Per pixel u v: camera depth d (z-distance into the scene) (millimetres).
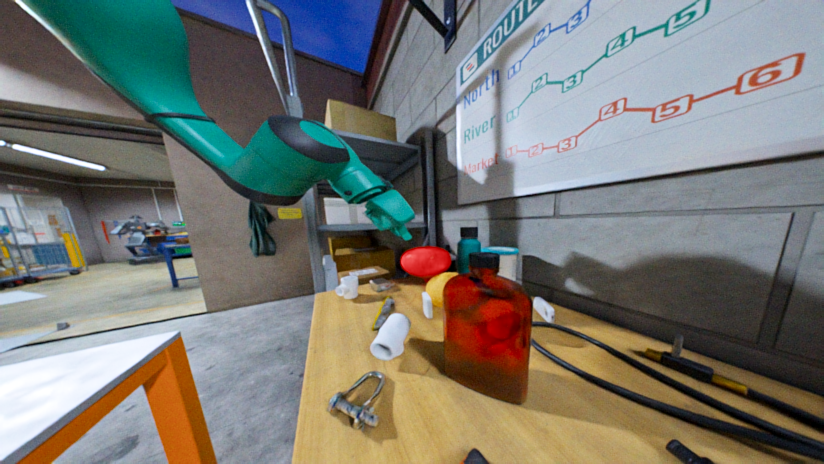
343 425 169
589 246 342
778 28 181
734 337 226
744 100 199
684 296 255
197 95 1509
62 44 1205
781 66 182
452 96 624
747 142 200
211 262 1667
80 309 1870
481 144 521
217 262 1686
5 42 1118
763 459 138
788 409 165
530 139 401
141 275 3195
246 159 224
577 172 334
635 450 145
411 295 464
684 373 212
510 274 404
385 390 203
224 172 244
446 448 150
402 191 1102
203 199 1596
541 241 417
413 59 820
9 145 2513
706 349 244
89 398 204
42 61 1180
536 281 438
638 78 261
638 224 285
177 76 210
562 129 347
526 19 381
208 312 1697
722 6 204
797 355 196
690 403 180
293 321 1520
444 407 183
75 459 640
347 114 721
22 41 1142
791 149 182
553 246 396
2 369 248
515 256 404
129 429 731
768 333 208
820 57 167
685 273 252
